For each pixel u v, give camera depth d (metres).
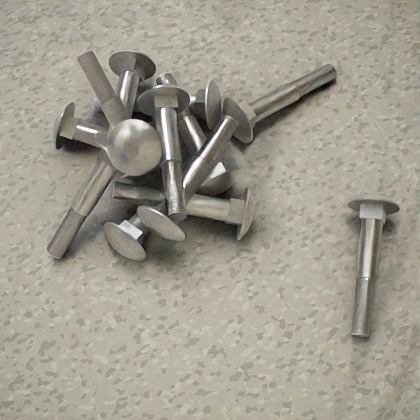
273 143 0.384
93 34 0.415
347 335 0.346
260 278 0.358
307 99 0.393
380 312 0.349
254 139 0.386
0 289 0.362
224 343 0.348
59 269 0.365
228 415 0.335
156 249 0.366
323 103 0.392
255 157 0.382
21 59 0.411
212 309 0.354
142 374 0.344
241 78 0.399
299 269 0.359
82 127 0.375
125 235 0.344
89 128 0.375
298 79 0.386
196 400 0.339
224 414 0.336
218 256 0.363
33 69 0.408
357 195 0.372
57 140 0.374
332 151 0.381
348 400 0.335
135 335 0.351
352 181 0.375
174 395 0.340
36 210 0.377
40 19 0.421
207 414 0.336
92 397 0.341
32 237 0.372
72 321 0.355
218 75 0.401
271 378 0.341
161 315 0.354
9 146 0.391
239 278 0.359
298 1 0.417
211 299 0.356
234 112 0.368
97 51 0.410
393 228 0.364
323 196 0.372
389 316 0.348
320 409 0.334
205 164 0.348
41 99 0.401
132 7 0.420
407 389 0.335
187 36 0.411
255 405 0.337
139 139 0.326
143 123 0.327
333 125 0.387
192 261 0.363
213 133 0.355
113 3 0.422
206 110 0.369
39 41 0.415
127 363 0.346
